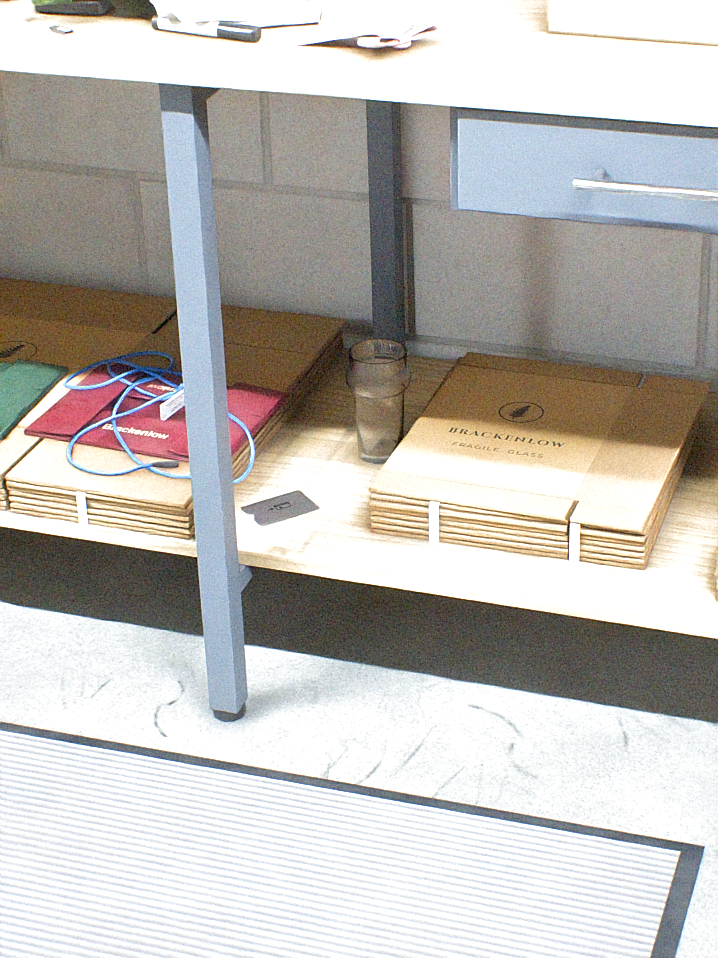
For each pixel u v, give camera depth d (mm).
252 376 2893
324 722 2616
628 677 2684
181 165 2258
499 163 2109
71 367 2937
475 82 2063
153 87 3061
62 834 2420
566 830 2397
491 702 2644
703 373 2982
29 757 2558
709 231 2067
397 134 2931
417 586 2508
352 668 2723
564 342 3031
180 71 2169
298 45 2185
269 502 2676
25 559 3004
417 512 2568
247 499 2689
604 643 2757
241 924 2269
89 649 2785
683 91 2006
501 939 2234
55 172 3190
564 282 2985
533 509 2514
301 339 3000
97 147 3143
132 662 2753
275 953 2225
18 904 2311
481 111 2089
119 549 3021
